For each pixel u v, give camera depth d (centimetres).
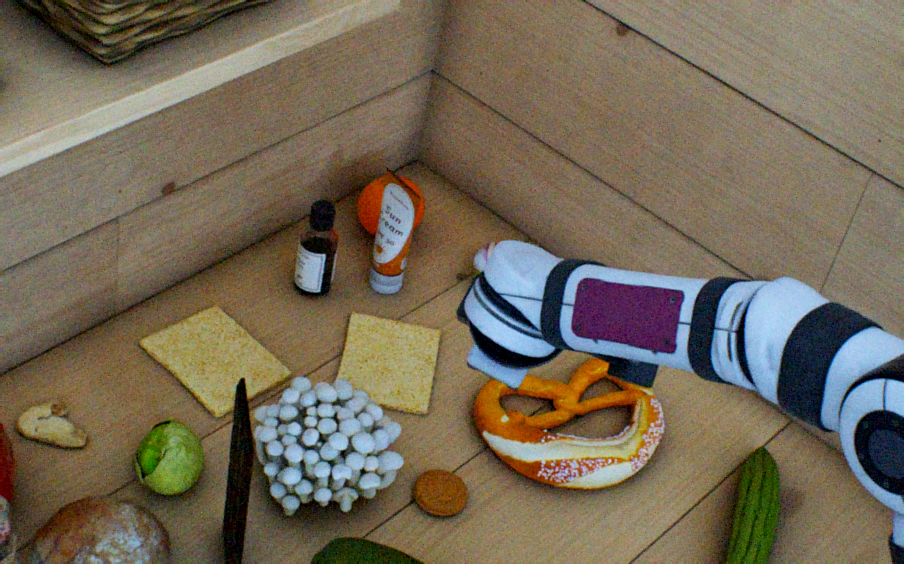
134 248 135.8
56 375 132.0
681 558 128.2
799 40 126.3
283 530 123.4
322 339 141.0
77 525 113.1
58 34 101.5
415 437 133.6
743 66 131.1
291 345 139.7
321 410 123.0
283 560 121.1
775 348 72.4
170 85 100.0
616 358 98.1
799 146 130.5
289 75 139.0
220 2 104.5
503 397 139.2
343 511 125.9
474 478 131.1
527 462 130.3
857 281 132.2
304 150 147.6
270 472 122.3
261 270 146.8
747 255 139.2
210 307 140.9
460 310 101.2
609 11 138.6
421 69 155.6
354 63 145.9
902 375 66.3
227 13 106.5
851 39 122.9
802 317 71.9
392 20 146.7
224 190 141.3
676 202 142.4
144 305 140.4
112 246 133.2
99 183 127.3
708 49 132.9
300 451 120.7
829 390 70.6
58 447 126.0
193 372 134.2
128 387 132.4
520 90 150.2
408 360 139.9
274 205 148.9
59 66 98.8
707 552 129.2
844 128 126.8
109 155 126.3
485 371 100.5
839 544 132.4
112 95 97.4
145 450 122.1
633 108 141.3
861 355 69.6
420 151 163.9
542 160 152.1
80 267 131.5
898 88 121.9
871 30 121.4
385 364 139.1
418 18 149.9
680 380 144.9
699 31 132.7
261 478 127.1
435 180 162.3
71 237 128.4
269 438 122.8
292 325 141.7
